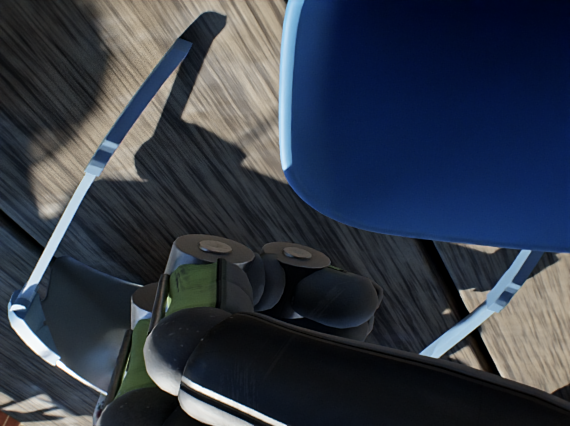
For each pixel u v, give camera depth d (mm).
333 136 132
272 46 217
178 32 218
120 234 305
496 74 154
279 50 218
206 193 276
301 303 146
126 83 237
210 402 104
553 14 164
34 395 457
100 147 227
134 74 233
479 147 140
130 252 315
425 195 131
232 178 267
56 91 244
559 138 140
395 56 154
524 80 153
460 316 323
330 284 145
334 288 144
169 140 255
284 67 101
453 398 96
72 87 242
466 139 141
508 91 151
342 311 143
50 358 292
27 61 235
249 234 292
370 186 131
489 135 142
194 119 245
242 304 123
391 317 326
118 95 242
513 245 125
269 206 276
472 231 126
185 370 106
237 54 221
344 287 144
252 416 102
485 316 265
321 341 107
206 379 104
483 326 322
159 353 110
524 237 125
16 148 270
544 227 126
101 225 302
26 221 307
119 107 246
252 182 267
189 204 282
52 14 219
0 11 221
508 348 333
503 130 143
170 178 272
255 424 102
